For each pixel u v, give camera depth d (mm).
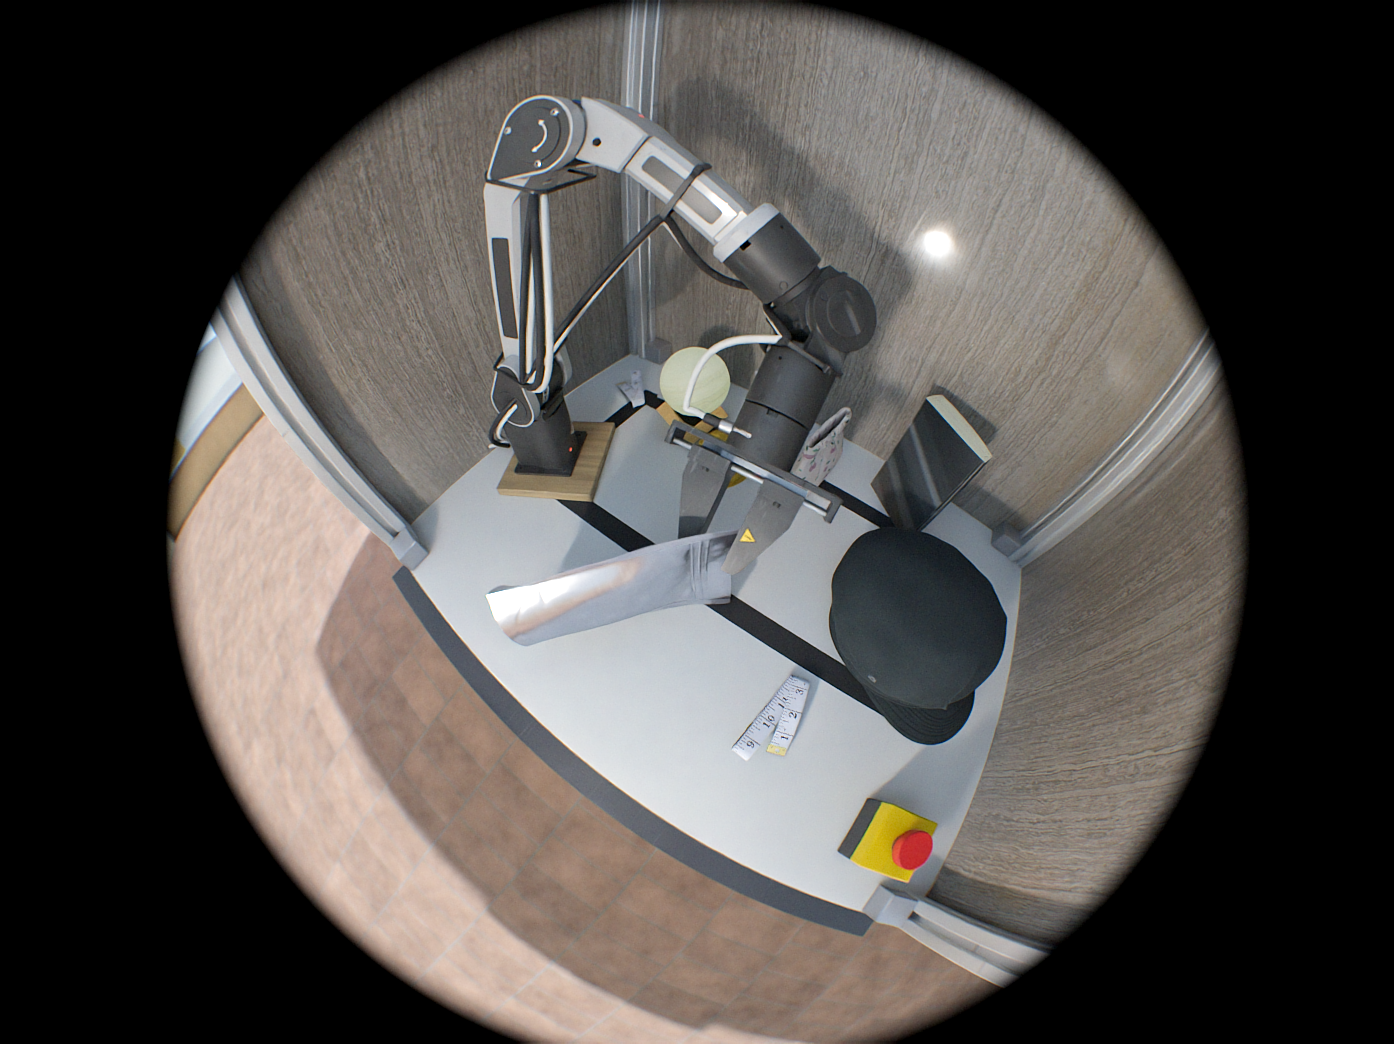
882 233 295
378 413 292
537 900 622
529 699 318
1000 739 300
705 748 311
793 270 191
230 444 1429
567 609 275
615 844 772
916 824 227
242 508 1153
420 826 666
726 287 473
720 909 674
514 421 368
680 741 313
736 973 527
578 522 436
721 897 698
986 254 237
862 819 262
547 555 408
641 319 566
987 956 76
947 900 182
